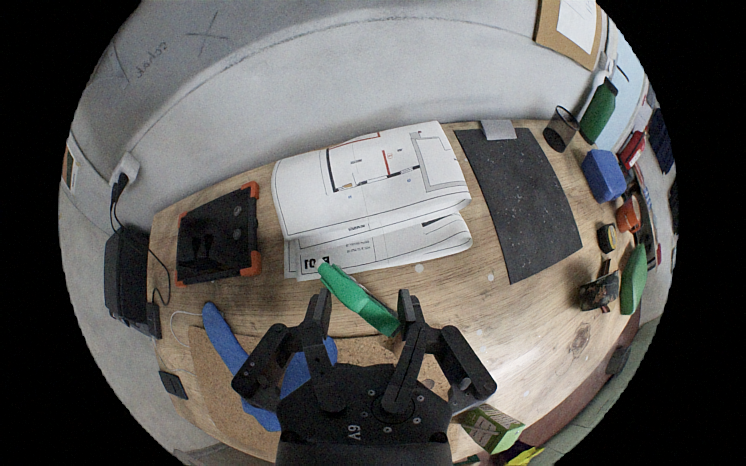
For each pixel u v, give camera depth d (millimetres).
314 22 203
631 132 376
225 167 420
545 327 236
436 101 382
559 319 233
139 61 87
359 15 205
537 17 148
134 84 117
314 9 182
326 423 57
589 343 178
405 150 304
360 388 79
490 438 106
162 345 269
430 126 328
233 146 375
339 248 341
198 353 267
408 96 365
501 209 332
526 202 331
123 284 289
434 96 370
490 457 381
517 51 249
